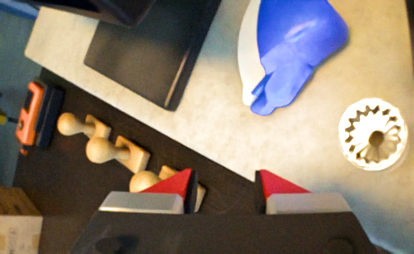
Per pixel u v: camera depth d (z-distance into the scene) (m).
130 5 0.131
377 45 0.175
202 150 0.248
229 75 0.242
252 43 0.216
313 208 0.079
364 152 0.150
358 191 0.171
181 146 0.370
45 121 0.570
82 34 0.413
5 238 0.517
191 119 0.259
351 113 0.142
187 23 0.261
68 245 0.501
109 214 0.071
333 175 0.182
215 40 0.257
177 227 0.067
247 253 0.058
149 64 0.283
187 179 0.110
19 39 3.892
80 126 0.437
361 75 0.180
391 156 0.128
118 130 0.452
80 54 0.405
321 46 0.176
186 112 0.264
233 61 0.242
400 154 0.124
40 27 0.543
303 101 0.202
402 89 0.163
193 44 0.255
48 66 0.474
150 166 0.397
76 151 0.521
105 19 0.148
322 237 0.061
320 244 0.059
